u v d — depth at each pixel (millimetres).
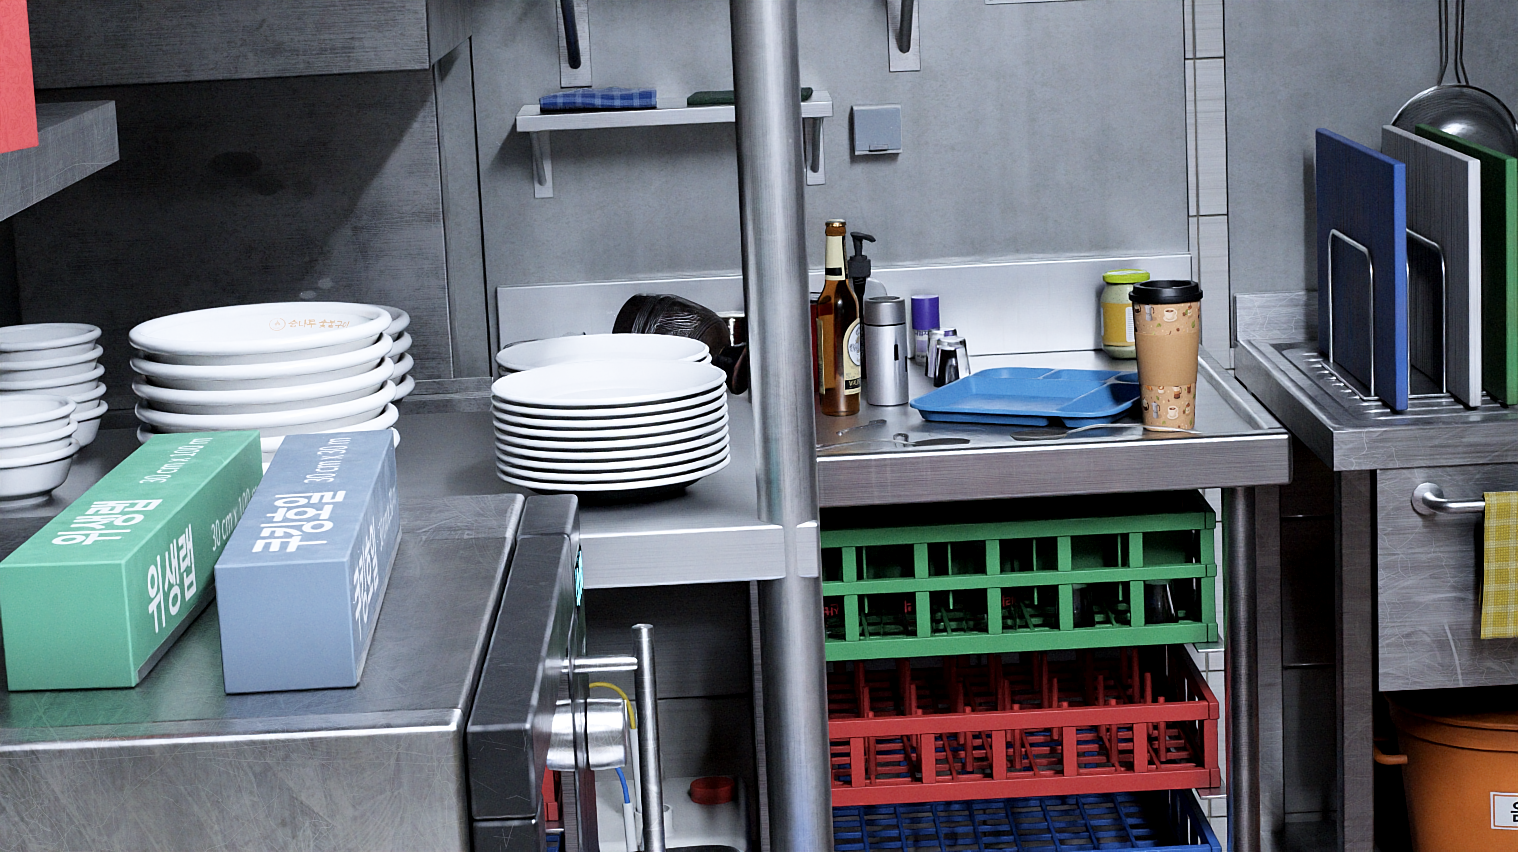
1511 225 3408
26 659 1400
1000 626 3426
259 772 1322
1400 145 3733
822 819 1904
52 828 1325
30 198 1541
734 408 2262
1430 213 3592
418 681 1390
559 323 3947
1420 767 3665
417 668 1412
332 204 3850
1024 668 3938
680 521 1886
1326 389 3633
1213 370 3694
